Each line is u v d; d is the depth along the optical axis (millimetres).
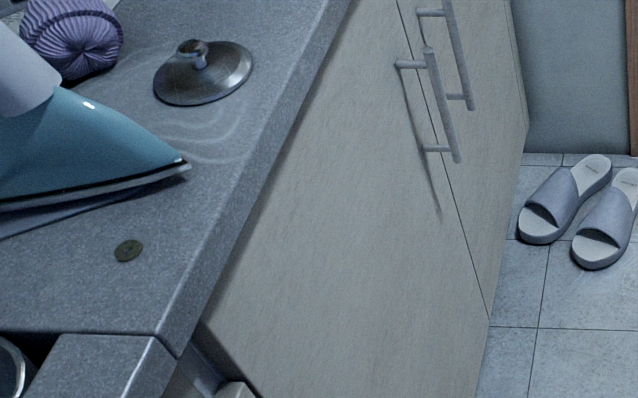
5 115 451
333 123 702
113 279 459
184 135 537
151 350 430
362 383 780
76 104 463
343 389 735
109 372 419
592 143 1694
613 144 1693
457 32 935
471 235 1191
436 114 1004
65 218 491
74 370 420
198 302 471
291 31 611
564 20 1460
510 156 1462
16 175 473
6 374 464
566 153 1721
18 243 479
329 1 640
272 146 554
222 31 614
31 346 451
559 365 1381
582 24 1464
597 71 1546
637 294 1474
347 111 731
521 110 1558
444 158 1043
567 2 1430
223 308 535
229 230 503
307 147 653
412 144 914
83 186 489
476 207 1217
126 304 447
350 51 735
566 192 1555
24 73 443
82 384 414
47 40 553
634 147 1681
